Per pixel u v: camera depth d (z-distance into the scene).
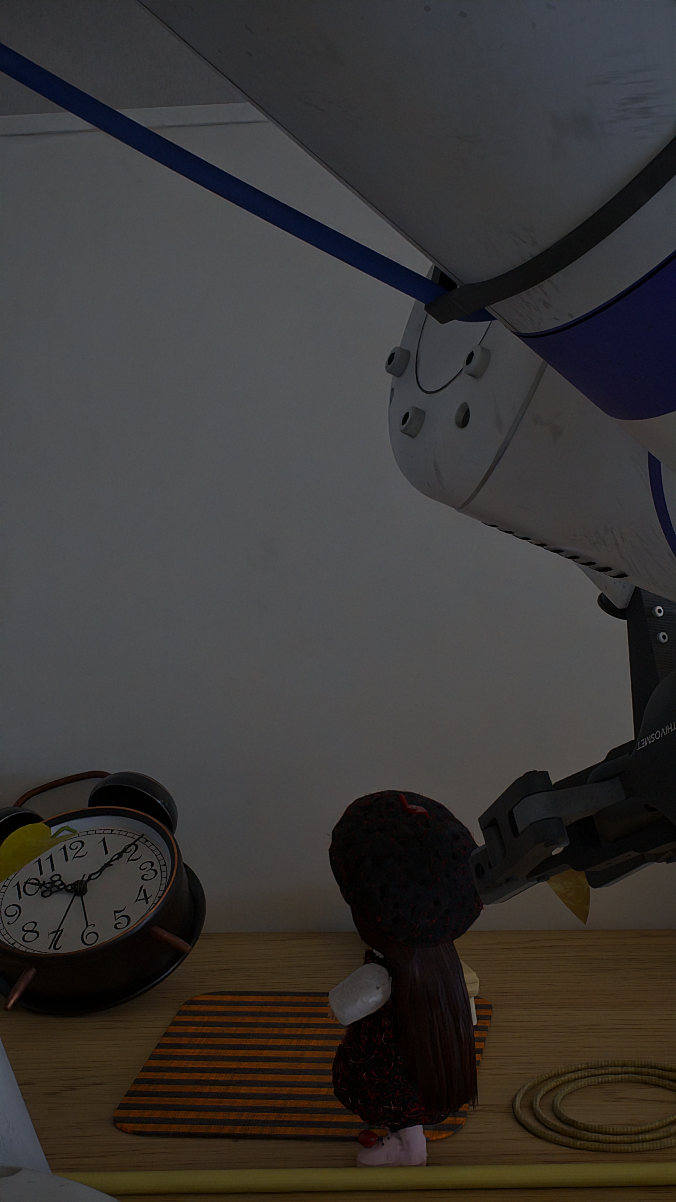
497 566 1.226
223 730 1.262
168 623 1.254
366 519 1.230
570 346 0.402
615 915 1.256
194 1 0.368
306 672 1.250
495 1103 1.016
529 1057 1.068
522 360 0.518
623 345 0.393
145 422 1.234
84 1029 1.134
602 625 1.225
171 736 1.267
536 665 1.234
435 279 0.423
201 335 1.221
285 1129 0.993
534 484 0.536
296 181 1.200
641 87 0.361
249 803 1.269
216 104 1.195
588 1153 0.958
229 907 1.282
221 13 0.367
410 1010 0.919
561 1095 1.015
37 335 1.232
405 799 0.916
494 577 1.228
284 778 1.264
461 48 0.358
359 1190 0.932
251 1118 1.007
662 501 0.511
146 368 1.228
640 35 0.358
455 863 0.904
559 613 1.227
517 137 0.366
